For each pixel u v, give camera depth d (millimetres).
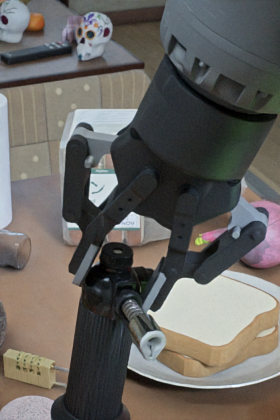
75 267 699
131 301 687
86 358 725
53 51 2778
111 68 2722
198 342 961
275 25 542
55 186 1358
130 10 4308
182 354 977
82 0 4211
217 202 651
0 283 1144
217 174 617
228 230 667
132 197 652
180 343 973
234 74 564
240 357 1000
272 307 1016
